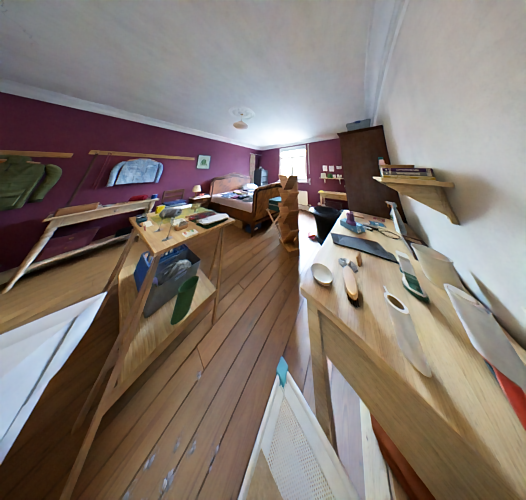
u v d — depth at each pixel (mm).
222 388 968
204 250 2141
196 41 1336
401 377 447
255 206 2604
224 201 3362
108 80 2017
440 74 585
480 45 442
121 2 1172
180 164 3522
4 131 2294
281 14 1103
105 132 2753
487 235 540
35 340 483
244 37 1265
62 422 1023
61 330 495
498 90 402
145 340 1032
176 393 984
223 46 1356
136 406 985
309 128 3596
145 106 2624
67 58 1760
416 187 728
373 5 1083
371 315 556
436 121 630
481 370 507
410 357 473
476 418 431
